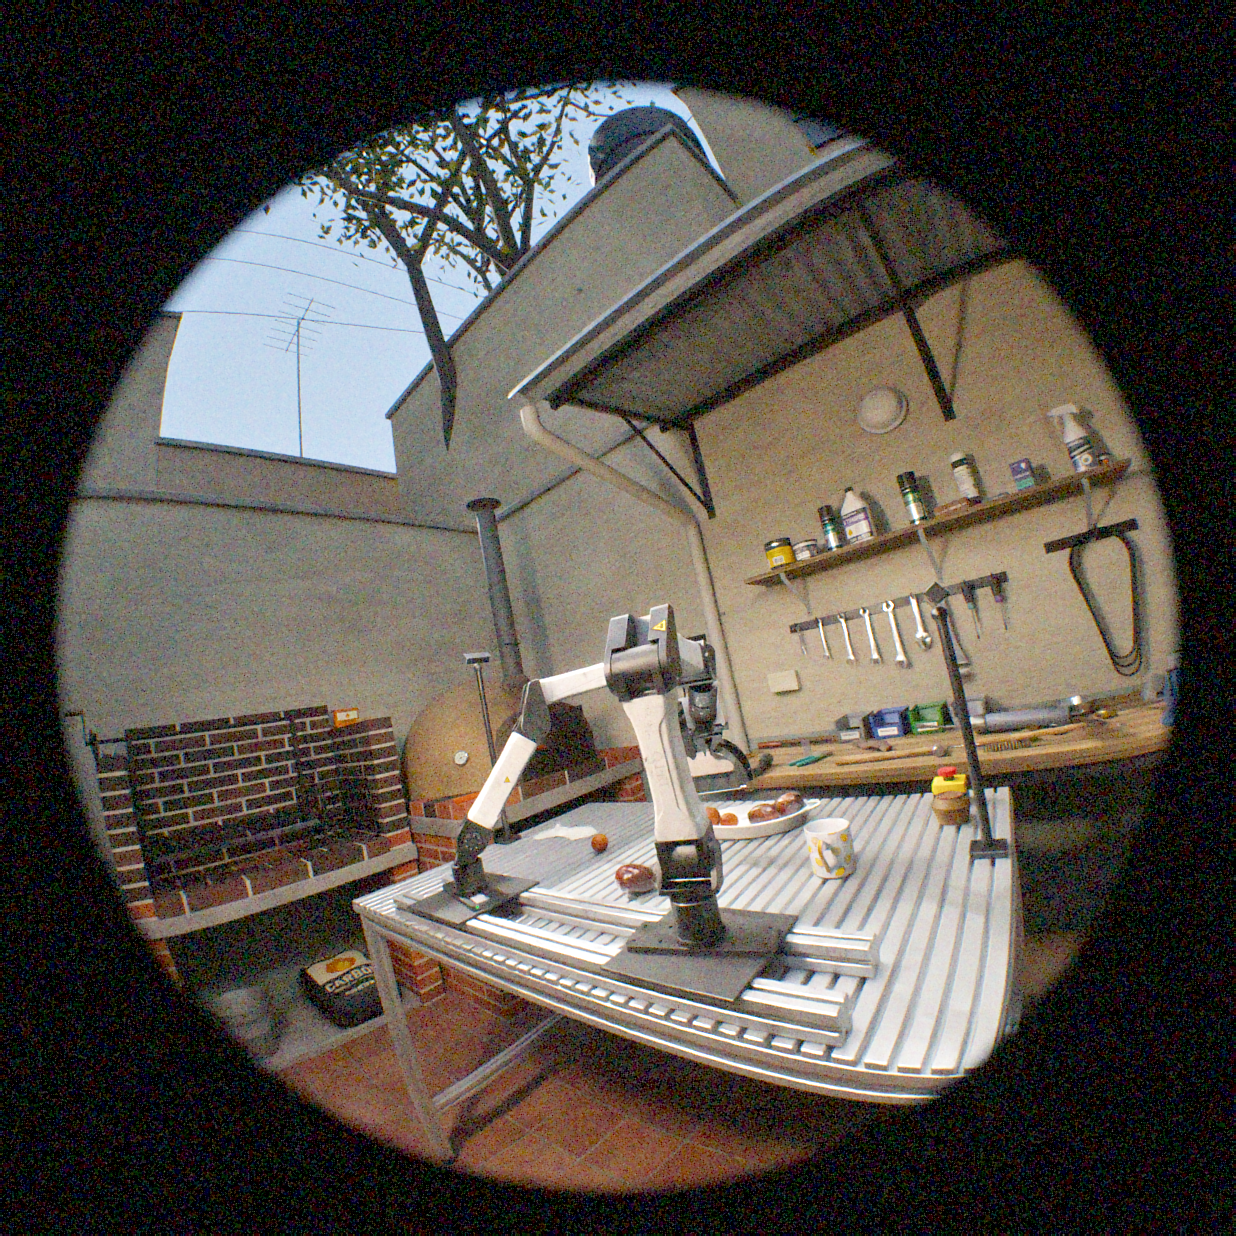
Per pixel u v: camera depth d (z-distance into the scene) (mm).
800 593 2103
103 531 1915
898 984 498
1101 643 1414
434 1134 1067
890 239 1314
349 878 1885
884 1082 384
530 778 2170
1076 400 1397
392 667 2911
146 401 3592
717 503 2343
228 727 1894
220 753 2052
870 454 1882
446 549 3377
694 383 2014
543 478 3471
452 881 1032
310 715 2392
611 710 2854
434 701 2496
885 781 1313
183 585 2171
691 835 620
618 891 961
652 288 1355
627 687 636
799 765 1561
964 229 1266
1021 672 1584
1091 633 1434
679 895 617
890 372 1804
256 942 2048
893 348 1786
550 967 694
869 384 1860
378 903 1111
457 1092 1161
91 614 1831
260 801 2131
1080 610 1454
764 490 2185
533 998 722
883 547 1816
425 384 4529
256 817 2042
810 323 1760
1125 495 1328
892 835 935
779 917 642
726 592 2334
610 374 1765
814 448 2027
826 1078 431
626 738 2789
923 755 1341
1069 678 1484
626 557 2726
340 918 2363
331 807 2363
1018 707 1592
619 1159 1056
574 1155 1090
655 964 589
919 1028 418
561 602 3090
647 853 1157
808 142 2775
